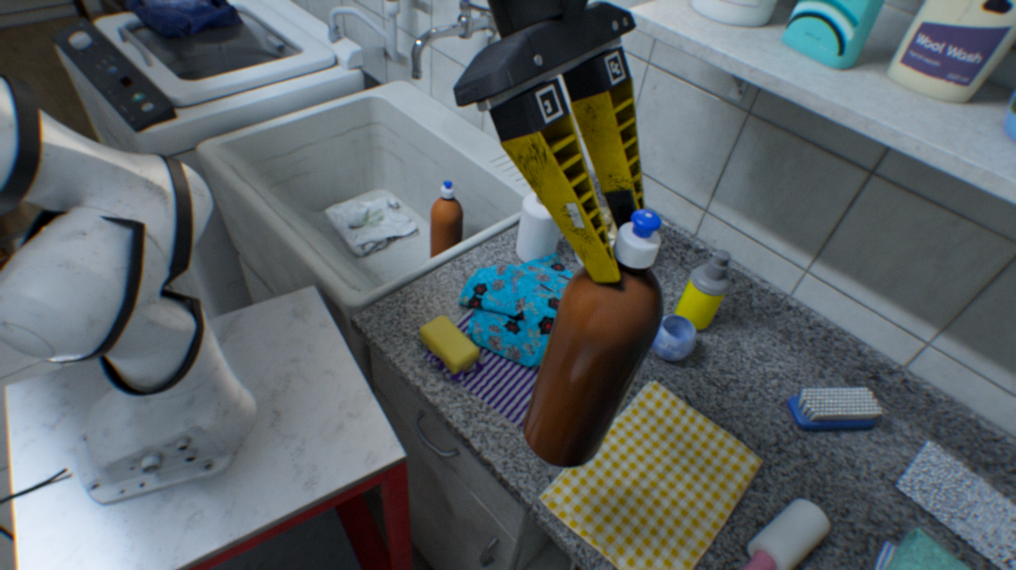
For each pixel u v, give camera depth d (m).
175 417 0.719
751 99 0.903
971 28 0.583
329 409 0.864
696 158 1.021
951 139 0.571
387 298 0.999
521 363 0.914
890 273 0.869
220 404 0.756
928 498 0.819
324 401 0.873
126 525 0.722
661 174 1.091
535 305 0.914
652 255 0.393
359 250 1.480
